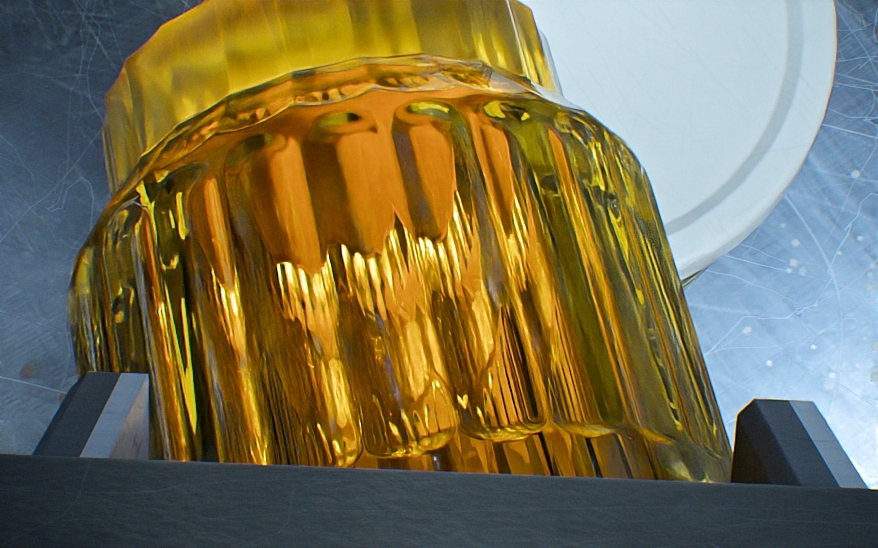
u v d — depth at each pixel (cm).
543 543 17.7
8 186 53.6
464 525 17.9
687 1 43.8
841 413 51.5
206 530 17.6
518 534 17.8
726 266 52.7
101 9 55.1
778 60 43.4
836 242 52.9
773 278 52.6
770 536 18.0
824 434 23.9
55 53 54.7
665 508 18.4
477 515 18.1
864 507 18.6
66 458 18.8
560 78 43.3
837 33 54.6
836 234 53.0
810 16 43.3
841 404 51.6
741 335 52.2
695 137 42.9
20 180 53.7
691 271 42.5
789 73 43.2
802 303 52.4
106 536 17.4
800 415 24.6
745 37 43.5
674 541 17.8
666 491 18.7
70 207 53.4
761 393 51.7
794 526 18.2
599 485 18.8
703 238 41.9
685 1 43.8
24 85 54.5
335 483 18.5
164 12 55.0
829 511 18.5
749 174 42.3
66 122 54.1
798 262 52.7
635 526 18.0
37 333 52.4
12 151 53.9
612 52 43.5
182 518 17.8
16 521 17.6
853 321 52.3
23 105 54.3
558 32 43.6
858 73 54.3
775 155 42.4
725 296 52.5
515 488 18.6
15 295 52.7
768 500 18.6
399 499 18.3
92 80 54.5
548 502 18.4
